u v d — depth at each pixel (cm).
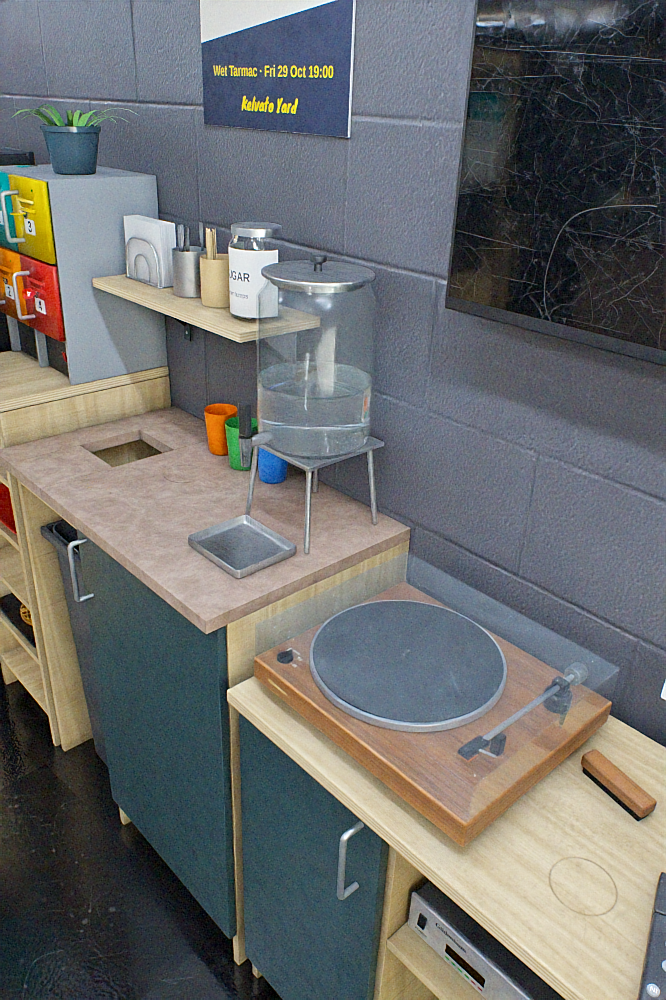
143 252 166.6
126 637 150.8
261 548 138.5
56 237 165.6
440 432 135.1
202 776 143.2
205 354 182.3
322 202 140.0
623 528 114.1
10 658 229.9
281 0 132.3
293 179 143.8
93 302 176.6
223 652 124.9
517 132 100.0
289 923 136.8
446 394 131.7
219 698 128.5
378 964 121.4
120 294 164.2
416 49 116.3
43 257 168.7
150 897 176.5
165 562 133.6
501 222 105.6
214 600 124.2
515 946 88.4
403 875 113.0
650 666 117.5
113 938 167.6
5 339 214.2
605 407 110.6
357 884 114.8
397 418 141.9
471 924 110.8
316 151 137.4
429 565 146.9
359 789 106.8
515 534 129.4
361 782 107.9
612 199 93.5
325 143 135.3
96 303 177.2
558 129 95.9
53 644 198.7
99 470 164.4
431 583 147.9
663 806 105.9
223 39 145.7
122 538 140.1
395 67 120.0
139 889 178.2
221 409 174.5
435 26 112.8
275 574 131.5
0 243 183.9
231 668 127.3
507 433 124.6
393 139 124.3
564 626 127.4
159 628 138.0
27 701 231.1
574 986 83.7
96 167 174.2
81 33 181.8
